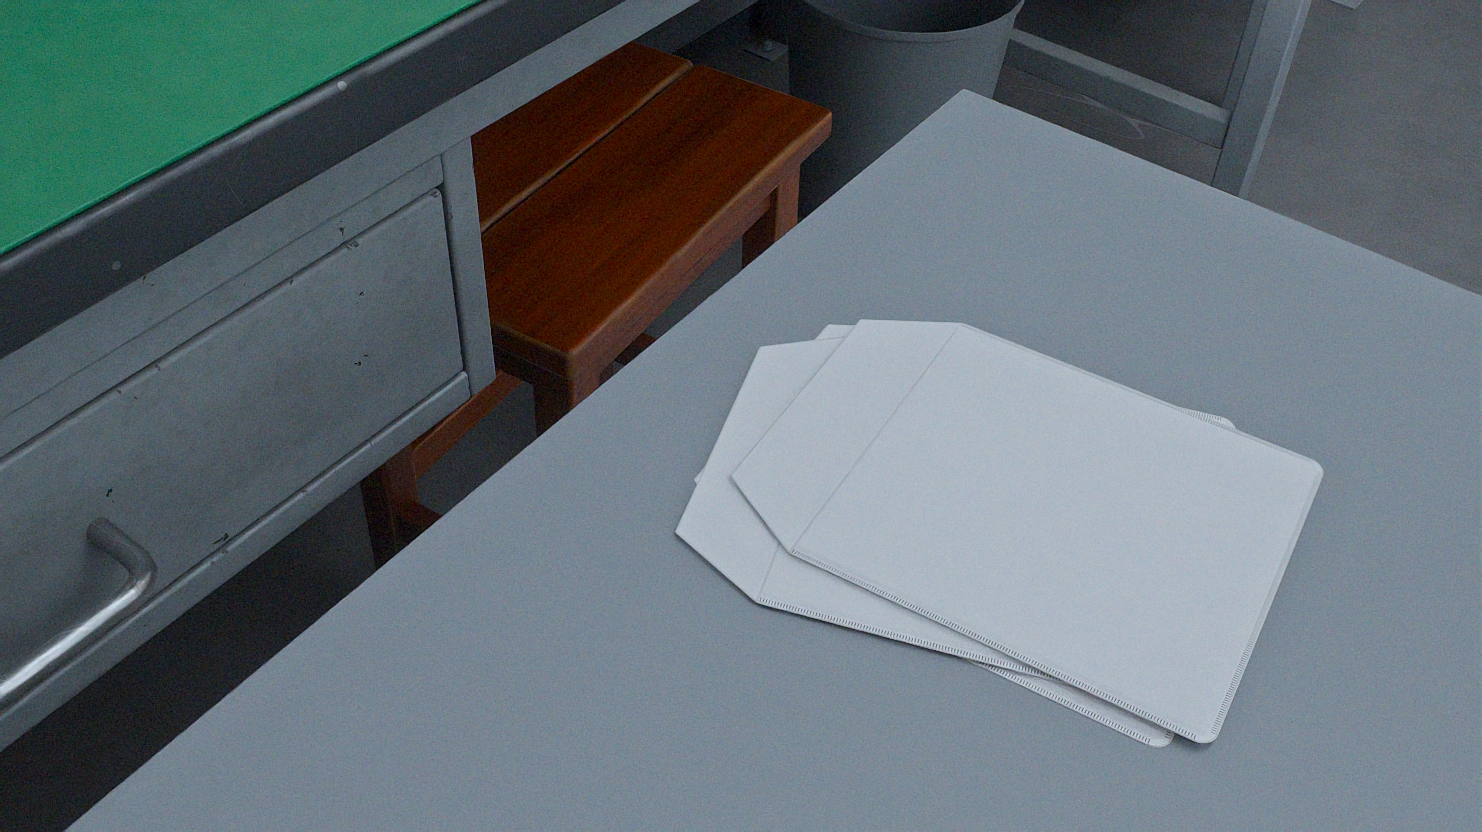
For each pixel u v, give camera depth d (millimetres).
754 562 432
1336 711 403
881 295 529
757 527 442
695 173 1025
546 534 440
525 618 416
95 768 1167
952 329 510
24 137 417
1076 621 418
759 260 541
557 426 474
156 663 1245
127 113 427
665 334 509
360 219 525
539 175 1016
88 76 442
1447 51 2121
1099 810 378
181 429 499
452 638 410
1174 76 2030
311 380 543
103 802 368
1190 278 544
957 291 532
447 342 601
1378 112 1985
